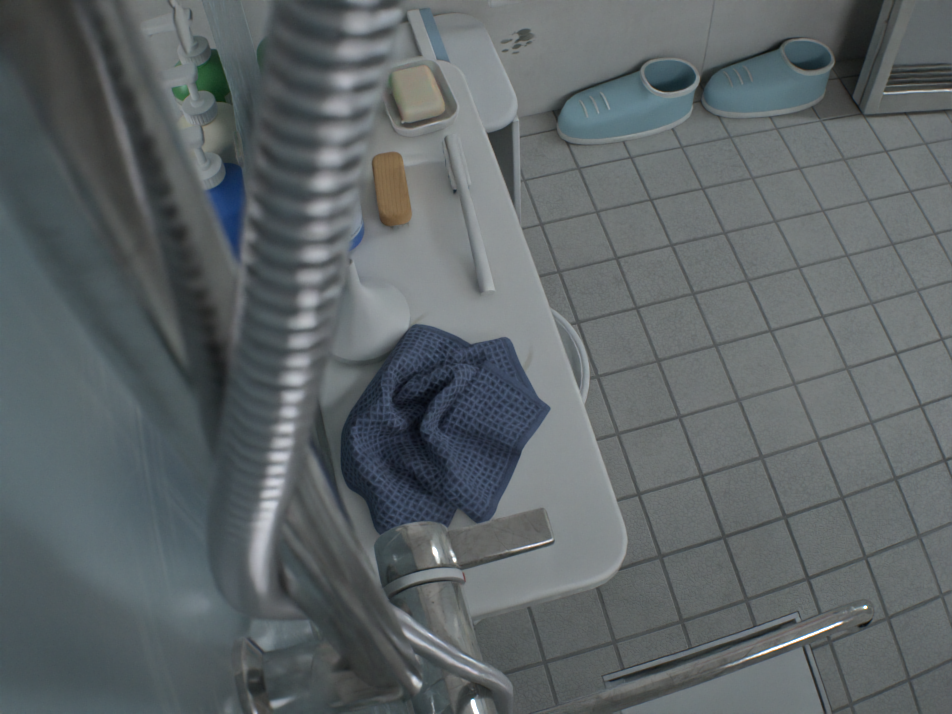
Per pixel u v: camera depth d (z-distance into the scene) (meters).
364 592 0.259
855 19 1.694
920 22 1.502
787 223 1.603
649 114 1.657
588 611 1.306
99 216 0.104
